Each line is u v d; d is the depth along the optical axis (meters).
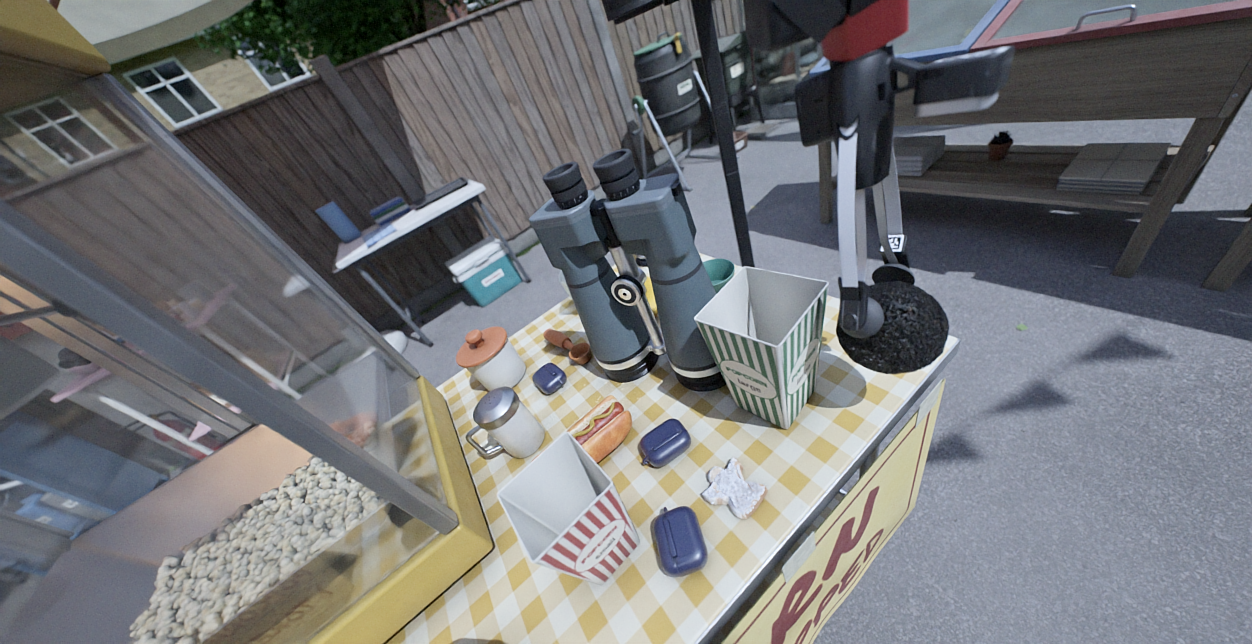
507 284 2.751
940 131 2.381
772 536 0.379
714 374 0.519
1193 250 1.242
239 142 2.130
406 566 0.400
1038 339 1.197
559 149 3.128
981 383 1.155
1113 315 1.173
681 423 0.493
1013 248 1.499
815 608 0.525
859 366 0.488
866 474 0.423
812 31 0.266
